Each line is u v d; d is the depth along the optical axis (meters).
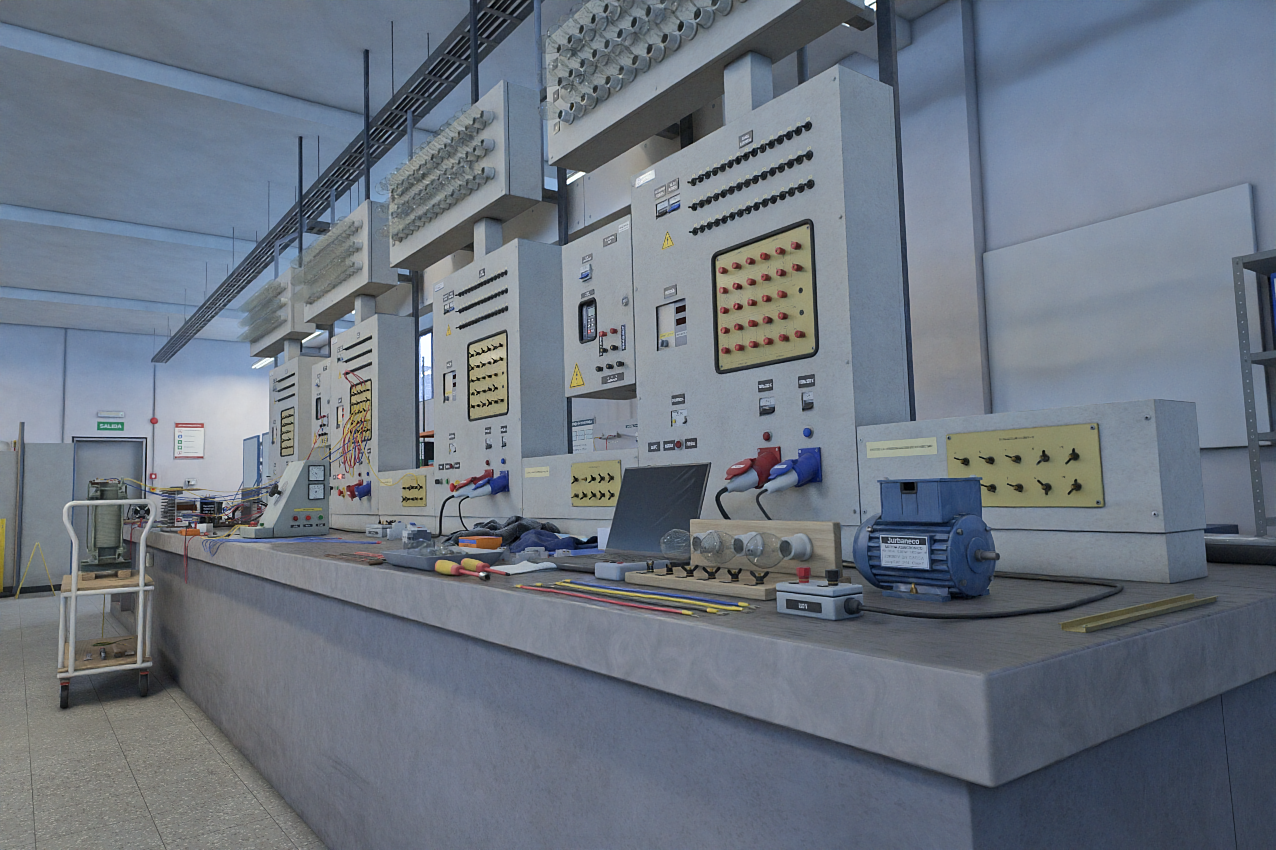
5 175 7.060
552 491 2.845
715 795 1.121
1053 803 0.916
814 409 1.911
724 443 2.153
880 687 0.829
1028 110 4.572
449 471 3.534
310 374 5.556
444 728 1.827
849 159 1.880
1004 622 1.003
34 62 5.019
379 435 4.260
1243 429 3.701
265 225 8.455
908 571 1.232
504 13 3.977
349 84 5.622
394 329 4.355
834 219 1.879
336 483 4.788
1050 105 4.476
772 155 2.042
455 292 3.533
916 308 4.961
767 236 2.044
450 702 1.806
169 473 13.765
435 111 6.041
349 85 5.635
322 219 8.312
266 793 2.925
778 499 1.994
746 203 2.111
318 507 3.847
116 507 4.841
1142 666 0.917
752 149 2.092
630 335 2.501
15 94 5.688
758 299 2.072
